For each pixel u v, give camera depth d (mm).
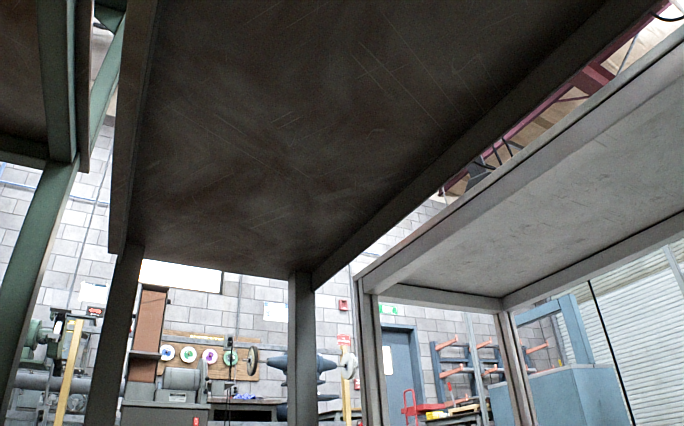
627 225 778
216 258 886
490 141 528
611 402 3001
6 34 537
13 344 560
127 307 744
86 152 770
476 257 860
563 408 2948
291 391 836
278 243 840
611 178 630
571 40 438
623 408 3036
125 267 777
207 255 871
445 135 585
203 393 2385
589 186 647
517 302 1048
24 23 527
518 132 6751
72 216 4797
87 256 4667
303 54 455
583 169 605
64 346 3579
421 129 571
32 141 724
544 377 3158
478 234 769
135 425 2104
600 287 6900
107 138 5520
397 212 694
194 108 513
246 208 721
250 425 2830
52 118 634
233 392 4663
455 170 580
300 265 938
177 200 687
